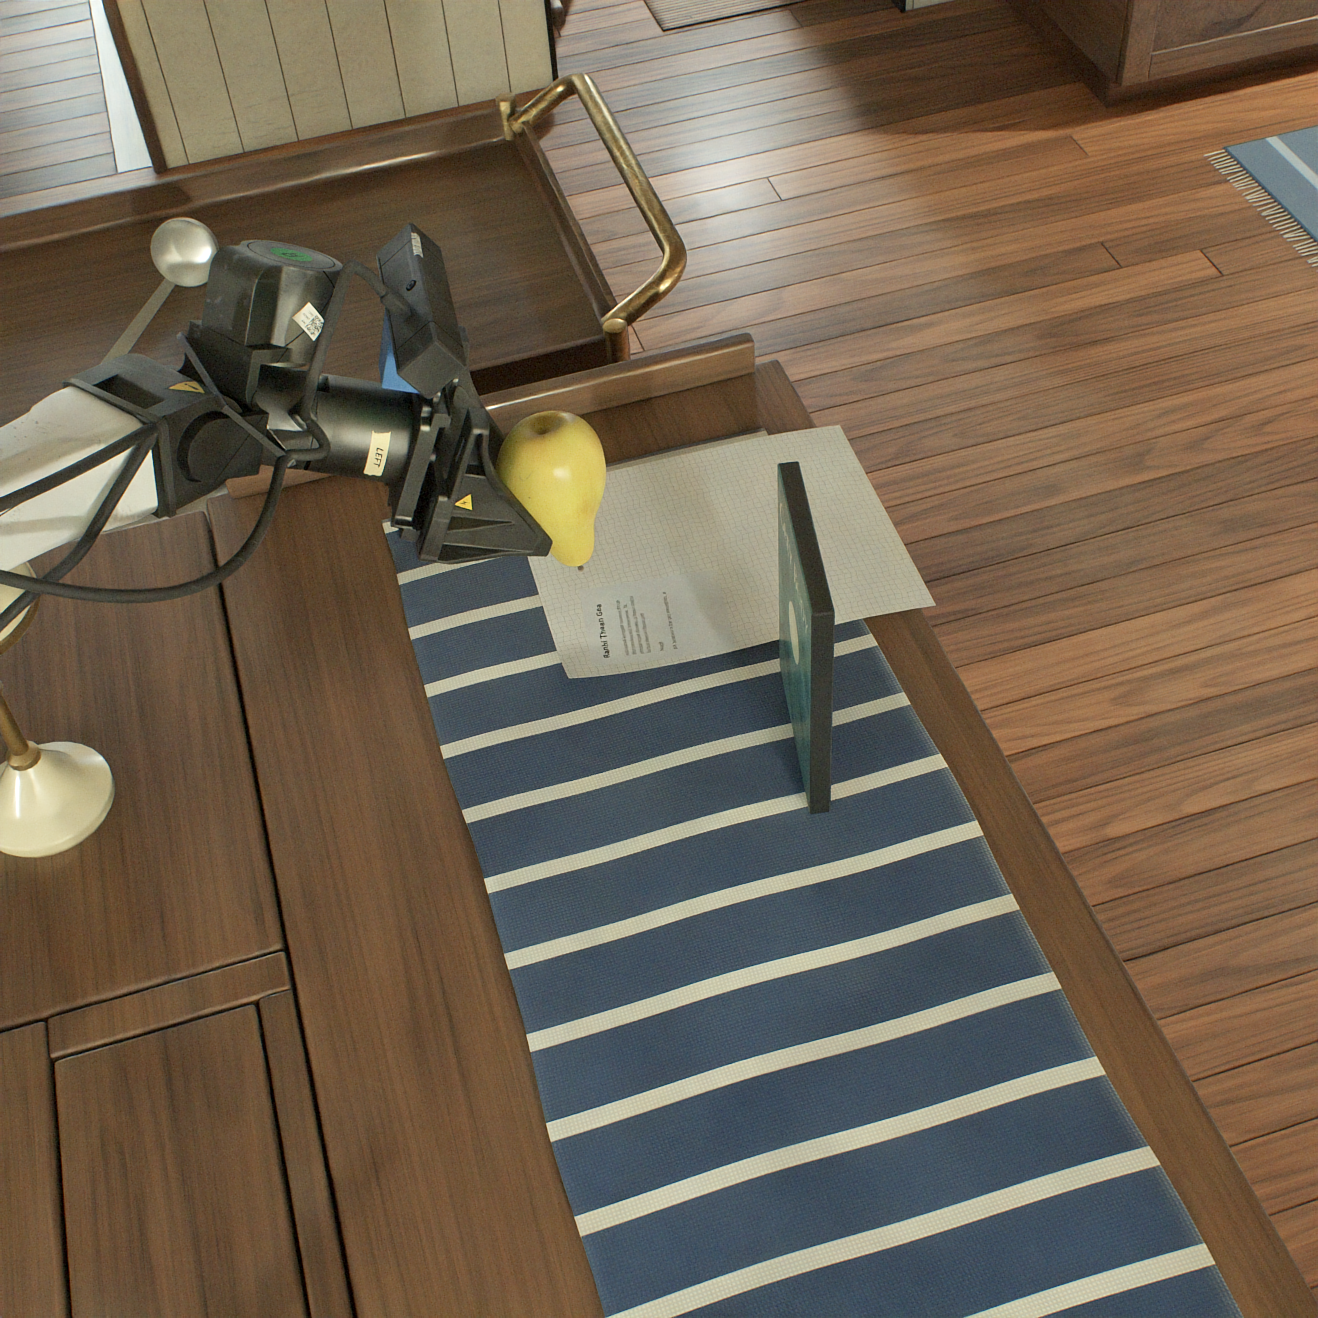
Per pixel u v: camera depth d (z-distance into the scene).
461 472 0.979
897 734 1.182
